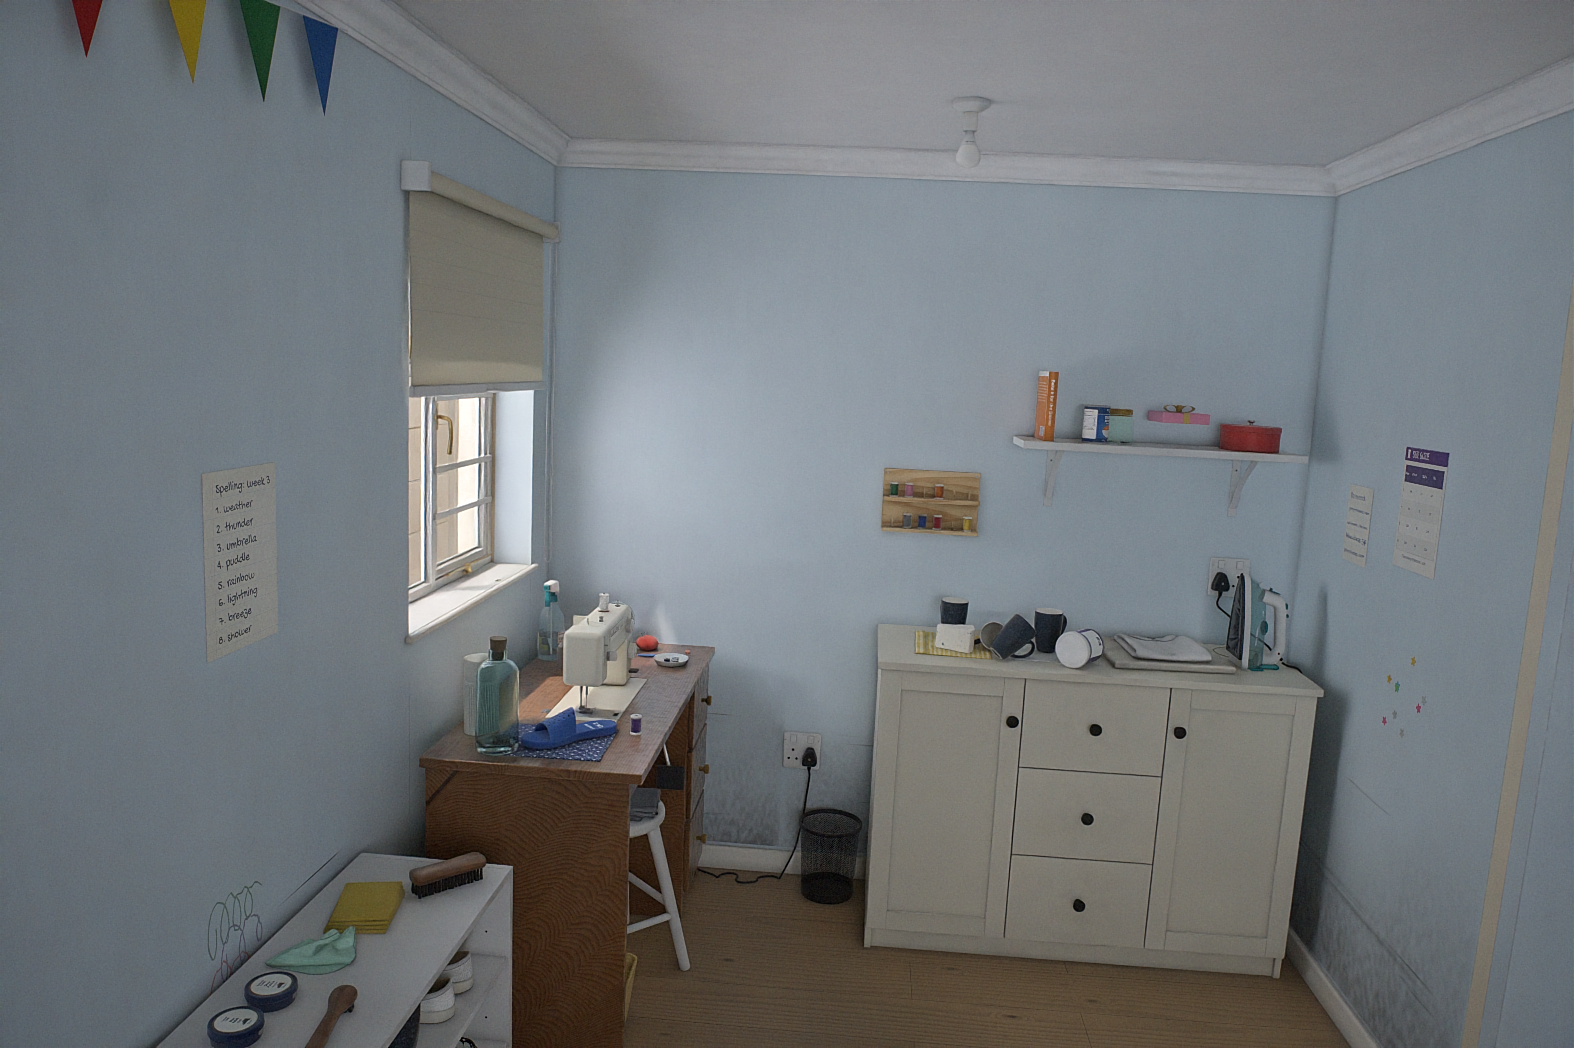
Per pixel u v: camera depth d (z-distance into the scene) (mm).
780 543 3491
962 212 3314
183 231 1586
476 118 2705
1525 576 2189
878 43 2201
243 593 1799
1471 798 2334
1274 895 3045
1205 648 3122
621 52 2353
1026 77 2397
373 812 2345
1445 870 2418
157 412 1553
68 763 1409
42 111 1298
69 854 1418
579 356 3461
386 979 1806
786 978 2996
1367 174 2989
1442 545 2521
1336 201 3223
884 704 3057
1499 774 2237
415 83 2341
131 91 1453
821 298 3380
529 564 3372
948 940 3169
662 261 3402
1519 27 1879
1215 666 3058
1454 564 2463
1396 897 2630
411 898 2080
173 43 1533
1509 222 2311
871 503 3452
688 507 3499
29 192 1287
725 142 3276
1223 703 2984
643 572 3538
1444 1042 2370
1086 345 3338
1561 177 2134
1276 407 3319
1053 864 3081
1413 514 2663
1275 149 2980
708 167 3346
